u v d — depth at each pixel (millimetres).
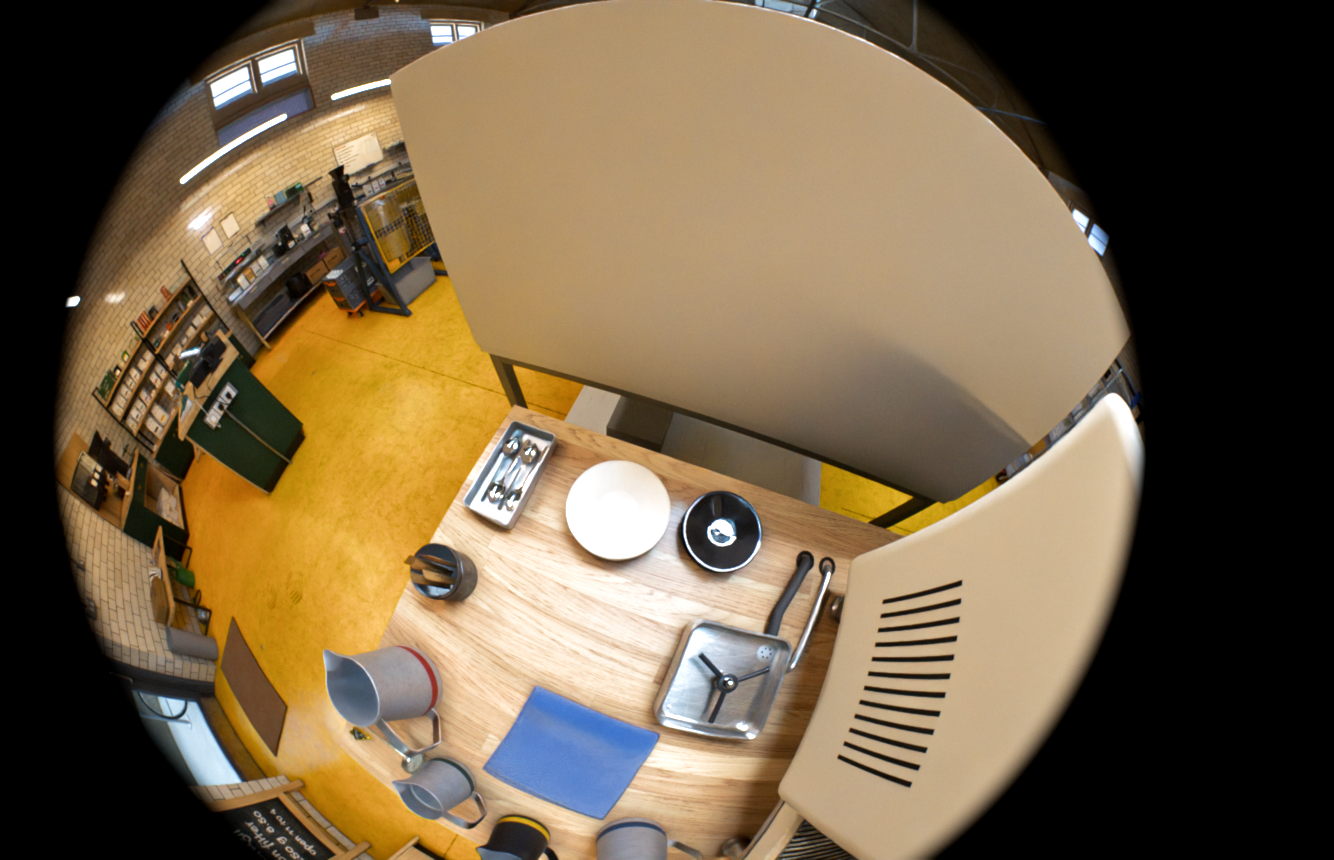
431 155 295
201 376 833
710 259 326
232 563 1078
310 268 2653
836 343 329
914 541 196
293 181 1877
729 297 357
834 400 402
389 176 3323
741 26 83
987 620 67
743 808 174
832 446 479
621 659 333
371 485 1463
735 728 254
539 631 356
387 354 2057
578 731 265
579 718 276
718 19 83
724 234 291
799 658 295
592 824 182
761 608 355
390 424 1686
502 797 206
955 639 90
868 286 247
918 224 155
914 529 1157
